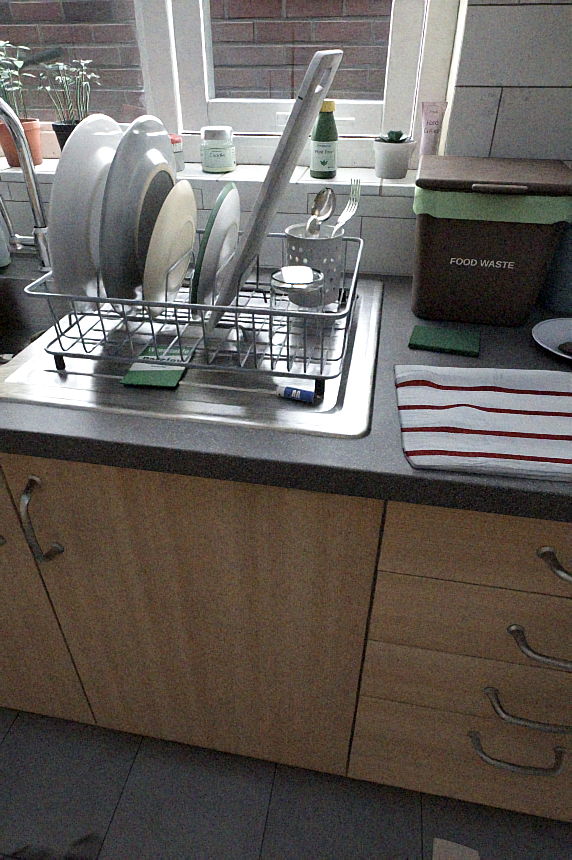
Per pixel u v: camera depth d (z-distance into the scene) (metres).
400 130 1.003
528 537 0.622
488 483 0.556
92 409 0.668
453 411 0.646
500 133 0.894
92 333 0.857
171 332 0.859
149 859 1.048
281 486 0.607
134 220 0.697
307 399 0.681
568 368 0.751
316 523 0.673
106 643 0.922
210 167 1.055
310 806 1.120
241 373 0.751
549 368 0.751
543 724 0.751
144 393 0.709
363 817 1.104
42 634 0.945
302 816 1.106
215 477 0.618
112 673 0.975
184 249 0.814
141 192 0.696
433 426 0.627
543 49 0.824
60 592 0.862
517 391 0.693
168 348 0.754
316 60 0.535
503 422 0.635
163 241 0.721
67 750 1.211
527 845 1.064
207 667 0.905
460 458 0.576
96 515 0.742
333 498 0.645
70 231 0.703
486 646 0.742
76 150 0.678
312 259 0.826
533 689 0.775
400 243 1.021
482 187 0.723
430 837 1.075
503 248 0.787
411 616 0.737
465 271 0.820
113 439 0.620
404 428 0.630
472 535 0.636
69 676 1.011
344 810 1.114
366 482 0.581
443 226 0.788
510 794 0.950
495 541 0.635
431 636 0.752
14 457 0.708
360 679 0.873
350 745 0.995
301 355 0.794
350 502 0.643
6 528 0.796
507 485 0.553
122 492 0.707
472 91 0.870
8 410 0.670
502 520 0.616
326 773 1.170
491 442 0.603
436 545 0.656
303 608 0.770
